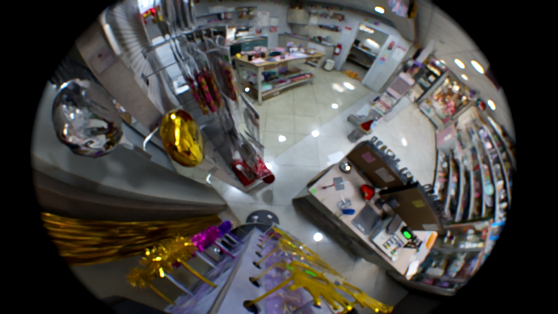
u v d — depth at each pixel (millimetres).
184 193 728
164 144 167
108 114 85
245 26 1973
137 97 135
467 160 1000
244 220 1464
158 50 464
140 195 347
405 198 570
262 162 1531
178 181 780
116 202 228
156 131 221
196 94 240
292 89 2540
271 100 2339
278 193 1633
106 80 65
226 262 218
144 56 162
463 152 1217
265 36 2283
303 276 88
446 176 1603
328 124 2161
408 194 537
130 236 239
